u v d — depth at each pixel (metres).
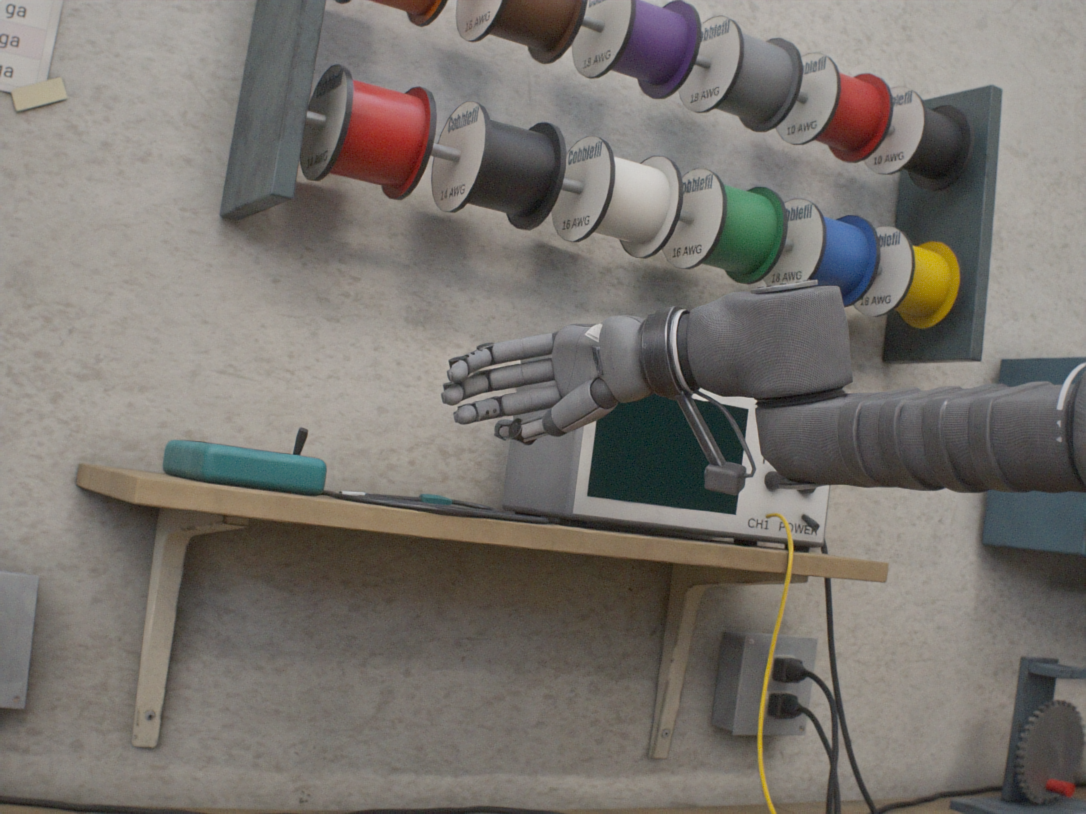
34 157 1.077
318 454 1.212
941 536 1.628
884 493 1.576
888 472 0.823
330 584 1.218
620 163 1.234
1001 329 1.686
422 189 1.265
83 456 1.101
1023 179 1.711
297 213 1.200
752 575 1.302
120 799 1.114
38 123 1.078
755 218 1.298
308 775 1.205
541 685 1.333
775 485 1.253
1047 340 1.735
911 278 1.397
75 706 1.095
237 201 1.116
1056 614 1.749
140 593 1.126
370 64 1.236
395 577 1.251
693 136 1.429
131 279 1.122
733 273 1.362
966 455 0.763
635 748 1.392
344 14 1.222
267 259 1.186
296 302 1.200
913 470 0.805
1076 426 0.693
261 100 1.104
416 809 1.224
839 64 1.540
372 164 1.106
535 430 1.020
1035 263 1.722
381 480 1.244
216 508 0.940
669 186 1.253
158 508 1.135
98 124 1.105
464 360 0.995
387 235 1.246
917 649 1.608
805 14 1.514
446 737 1.278
